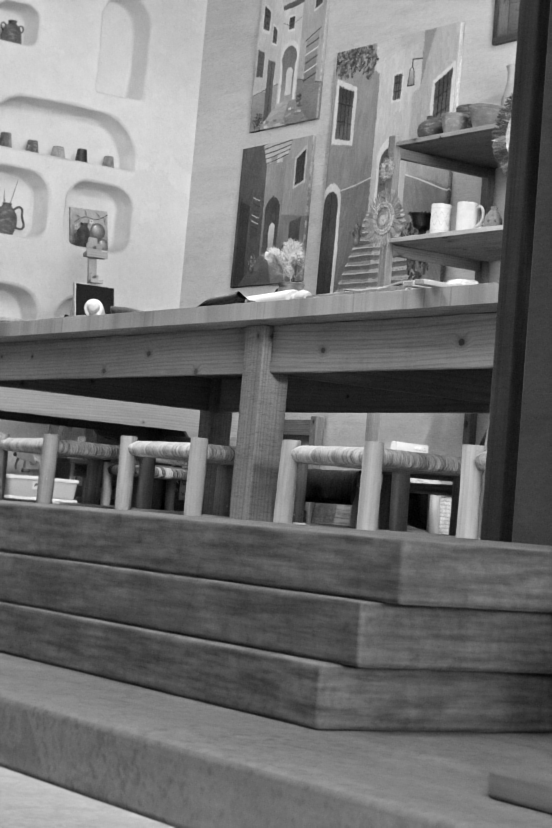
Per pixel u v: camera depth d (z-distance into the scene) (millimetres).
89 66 9477
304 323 4388
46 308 9278
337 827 368
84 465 8154
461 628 486
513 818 350
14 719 482
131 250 9562
